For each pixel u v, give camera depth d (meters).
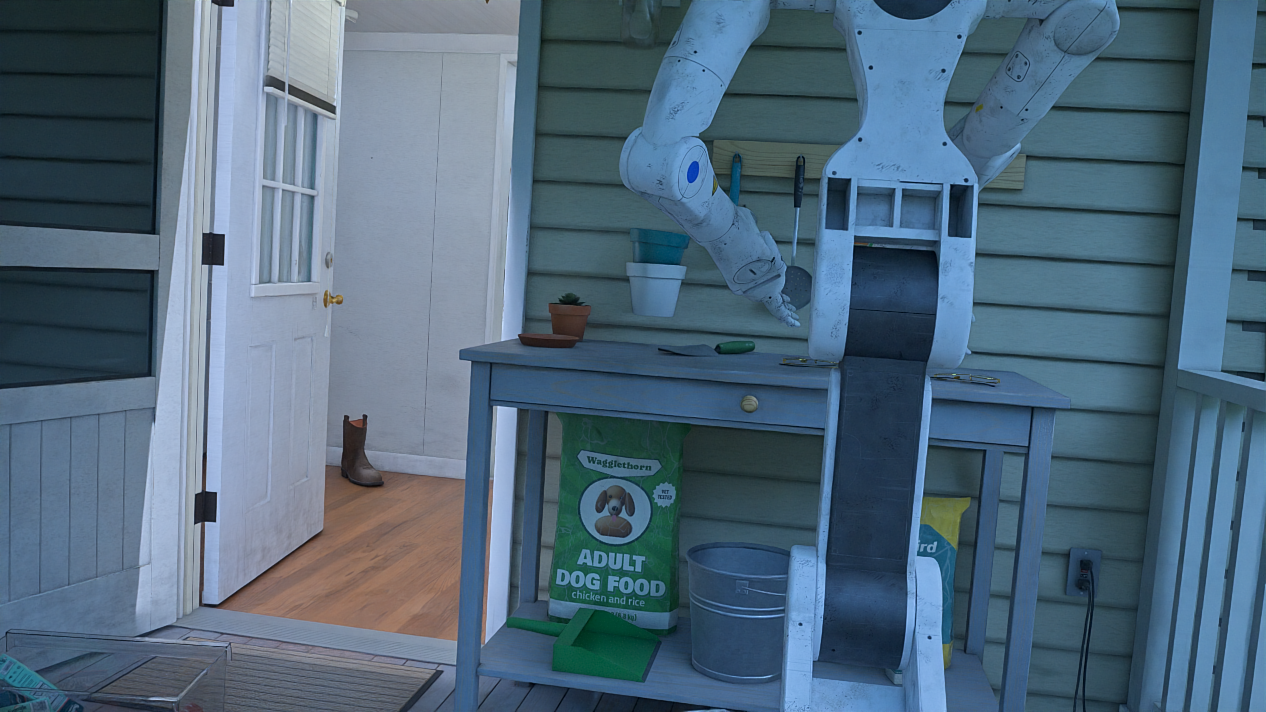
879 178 1.372
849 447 1.401
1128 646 2.463
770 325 2.558
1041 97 1.466
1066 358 2.453
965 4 1.367
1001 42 2.418
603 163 2.604
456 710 2.181
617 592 2.440
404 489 4.778
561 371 2.094
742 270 1.638
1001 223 2.452
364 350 5.141
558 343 2.274
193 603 3.022
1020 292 2.451
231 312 3.024
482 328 5.028
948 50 1.367
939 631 1.371
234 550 3.155
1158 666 2.362
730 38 1.380
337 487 4.728
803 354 2.555
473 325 5.035
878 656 1.401
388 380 5.130
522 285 2.634
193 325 2.902
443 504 4.540
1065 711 2.505
